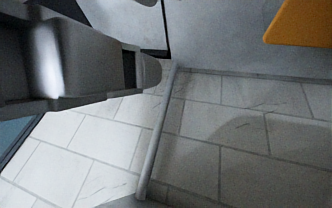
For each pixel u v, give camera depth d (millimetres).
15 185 591
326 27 300
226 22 493
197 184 483
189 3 472
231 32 519
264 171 471
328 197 410
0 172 636
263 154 499
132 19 647
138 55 69
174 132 601
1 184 604
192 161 526
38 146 679
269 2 372
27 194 562
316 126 520
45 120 764
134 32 710
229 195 452
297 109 566
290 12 295
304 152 482
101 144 628
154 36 698
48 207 522
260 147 513
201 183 483
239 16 464
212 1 448
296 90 612
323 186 425
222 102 641
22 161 648
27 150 677
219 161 510
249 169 481
